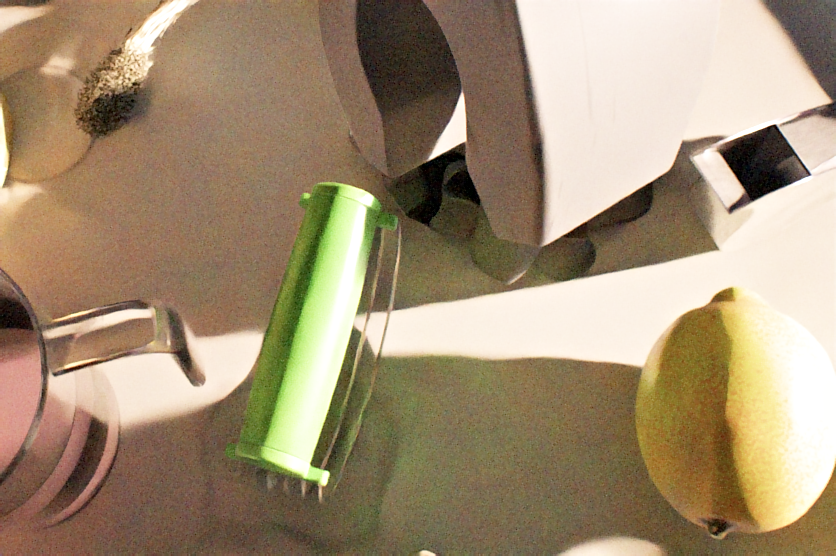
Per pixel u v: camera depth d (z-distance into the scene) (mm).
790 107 613
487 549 573
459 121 424
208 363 620
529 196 360
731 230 537
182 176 653
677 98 378
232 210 643
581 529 569
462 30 347
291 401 515
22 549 607
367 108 400
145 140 662
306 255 534
